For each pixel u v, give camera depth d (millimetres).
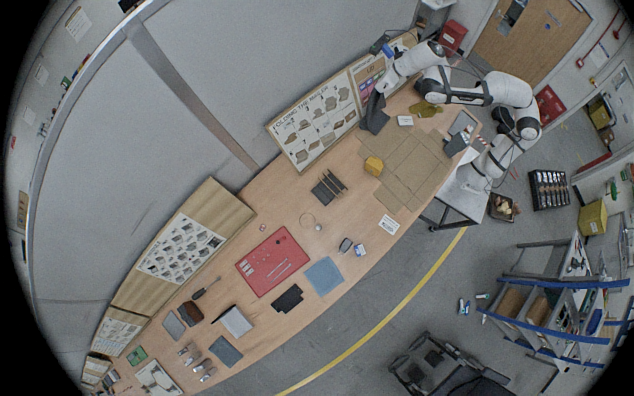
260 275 861
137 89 293
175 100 407
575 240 852
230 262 876
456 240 1720
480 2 1585
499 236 1712
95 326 384
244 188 988
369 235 925
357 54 878
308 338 1462
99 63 166
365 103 1050
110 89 228
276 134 805
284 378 1304
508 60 1885
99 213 341
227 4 322
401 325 1493
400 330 1478
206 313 784
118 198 397
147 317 703
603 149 2167
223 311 796
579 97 1160
